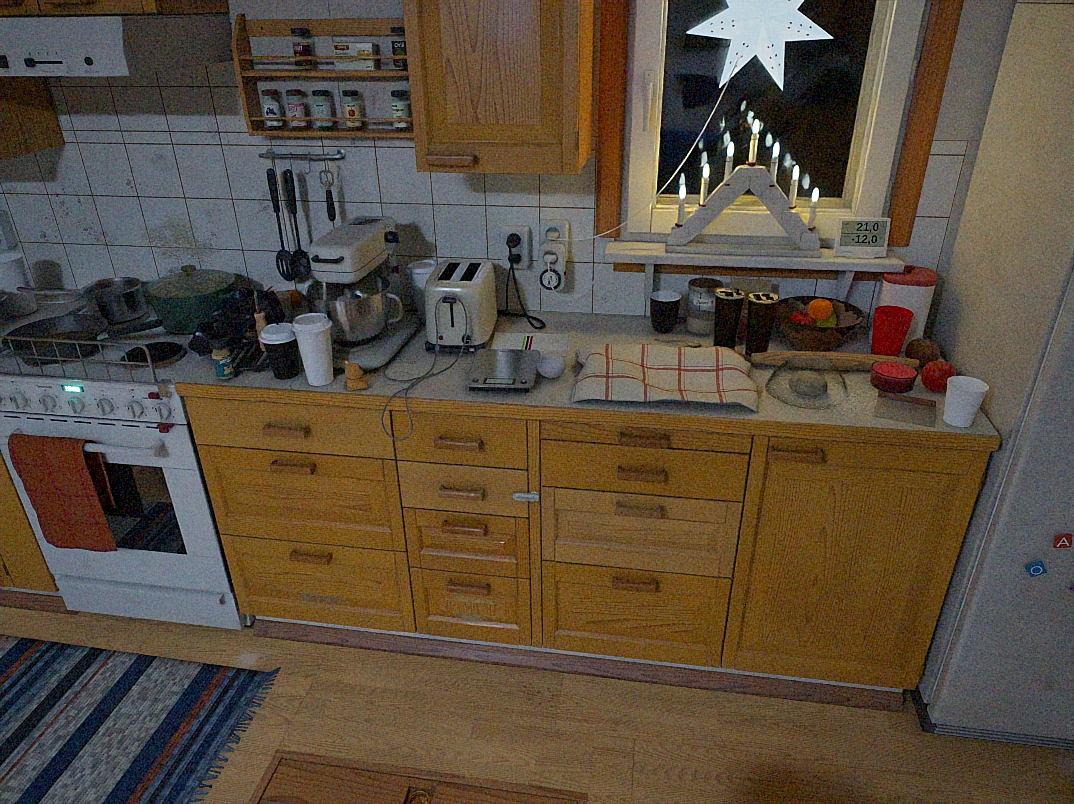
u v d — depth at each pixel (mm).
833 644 1947
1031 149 1584
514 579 2018
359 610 2173
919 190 1934
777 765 1929
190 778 1915
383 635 2286
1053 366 1445
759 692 2115
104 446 1956
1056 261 1455
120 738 2022
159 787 1894
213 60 1960
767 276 2094
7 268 2226
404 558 2048
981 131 1858
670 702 2105
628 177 2027
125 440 2007
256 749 1992
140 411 1936
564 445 1796
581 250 2162
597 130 2002
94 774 1928
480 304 1947
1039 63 1574
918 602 1851
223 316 2074
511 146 1746
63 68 1676
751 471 1748
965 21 1758
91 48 1645
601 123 1981
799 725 2033
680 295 2085
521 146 1743
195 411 1928
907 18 1754
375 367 1905
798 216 1936
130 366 1985
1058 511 1579
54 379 1943
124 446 1952
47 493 2039
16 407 1982
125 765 1950
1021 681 1801
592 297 2224
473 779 1906
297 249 2217
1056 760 1930
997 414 1659
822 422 1657
